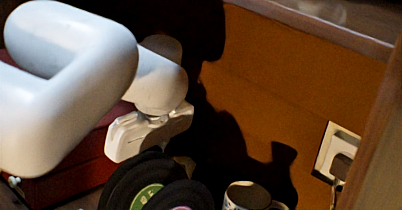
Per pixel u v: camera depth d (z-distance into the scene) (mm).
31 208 845
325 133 855
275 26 847
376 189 501
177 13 1028
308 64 816
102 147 870
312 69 812
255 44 890
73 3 1250
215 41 965
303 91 837
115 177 724
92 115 430
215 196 914
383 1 565
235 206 798
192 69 1037
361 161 445
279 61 859
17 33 464
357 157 447
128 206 728
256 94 919
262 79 899
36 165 380
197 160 1062
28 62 469
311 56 807
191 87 1054
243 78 934
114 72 444
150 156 761
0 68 396
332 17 458
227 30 934
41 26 456
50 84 383
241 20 901
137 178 726
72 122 401
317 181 863
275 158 923
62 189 842
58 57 450
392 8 537
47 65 459
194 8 986
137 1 1121
